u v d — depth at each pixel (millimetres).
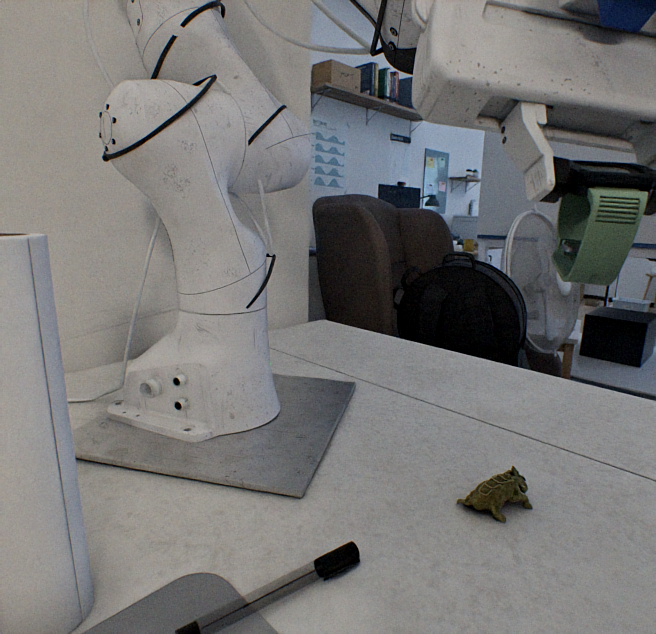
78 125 722
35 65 666
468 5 227
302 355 859
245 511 405
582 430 569
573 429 571
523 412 621
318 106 3102
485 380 743
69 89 704
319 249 1314
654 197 229
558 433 560
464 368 801
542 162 223
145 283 848
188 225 482
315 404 617
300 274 1127
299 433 534
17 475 244
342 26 427
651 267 5105
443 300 1192
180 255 506
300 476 445
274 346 914
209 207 473
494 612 302
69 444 272
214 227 484
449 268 1164
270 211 1028
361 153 3492
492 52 222
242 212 975
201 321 515
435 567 342
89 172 746
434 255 1706
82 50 707
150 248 626
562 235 267
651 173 214
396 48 392
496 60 221
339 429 565
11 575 255
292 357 846
